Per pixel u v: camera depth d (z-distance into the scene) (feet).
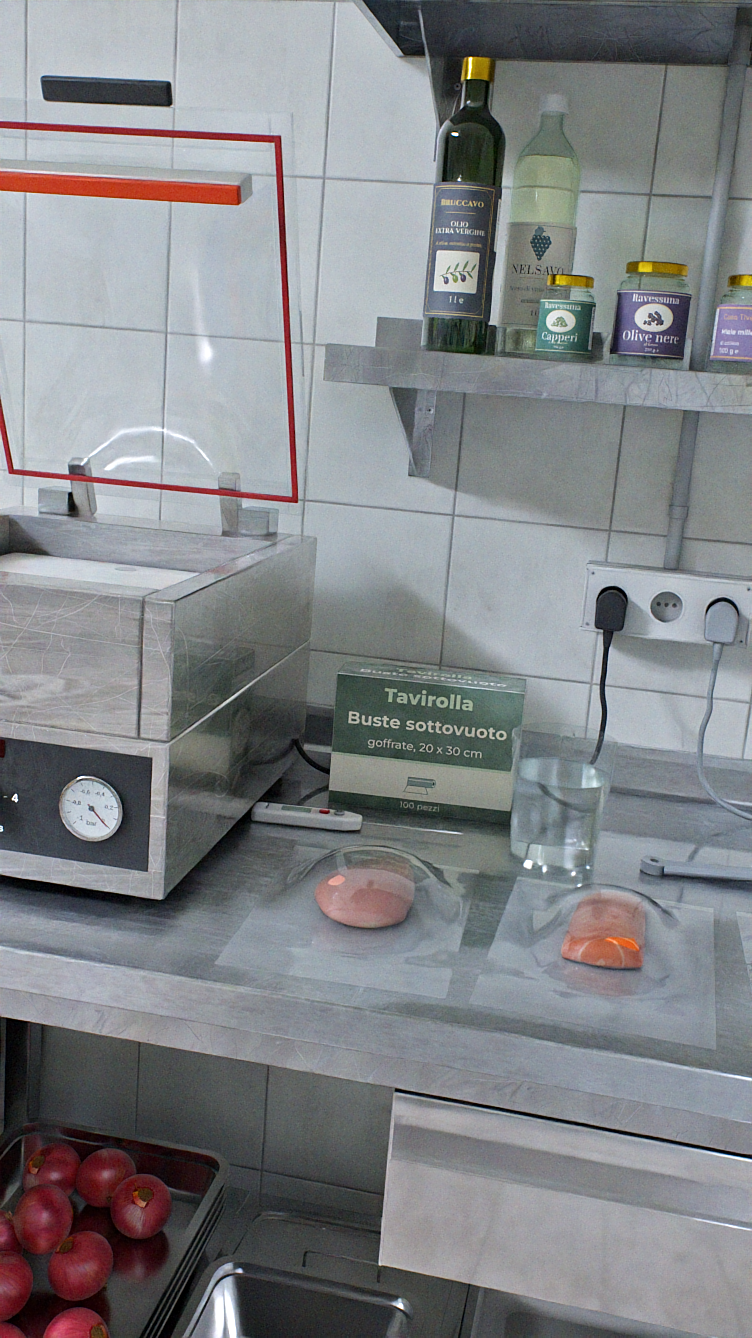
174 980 3.591
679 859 4.774
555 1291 3.631
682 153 5.036
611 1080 3.384
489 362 4.512
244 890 4.195
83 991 3.658
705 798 5.447
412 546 5.577
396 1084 3.600
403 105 5.210
